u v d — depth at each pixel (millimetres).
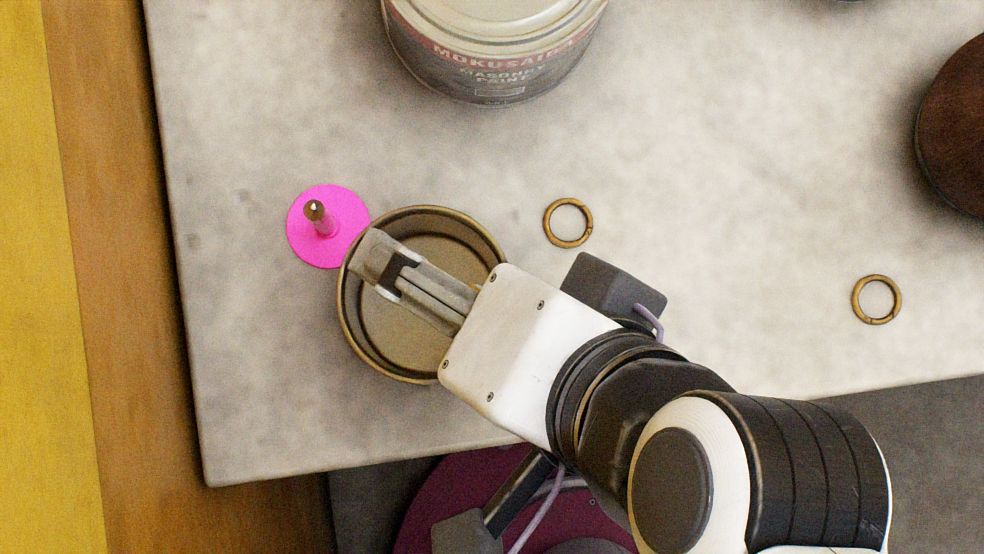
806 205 956
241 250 941
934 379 953
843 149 959
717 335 948
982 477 1812
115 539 704
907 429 1813
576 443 553
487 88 889
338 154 948
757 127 958
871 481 485
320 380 938
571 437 555
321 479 1752
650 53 959
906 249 956
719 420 473
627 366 541
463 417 939
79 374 679
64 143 712
